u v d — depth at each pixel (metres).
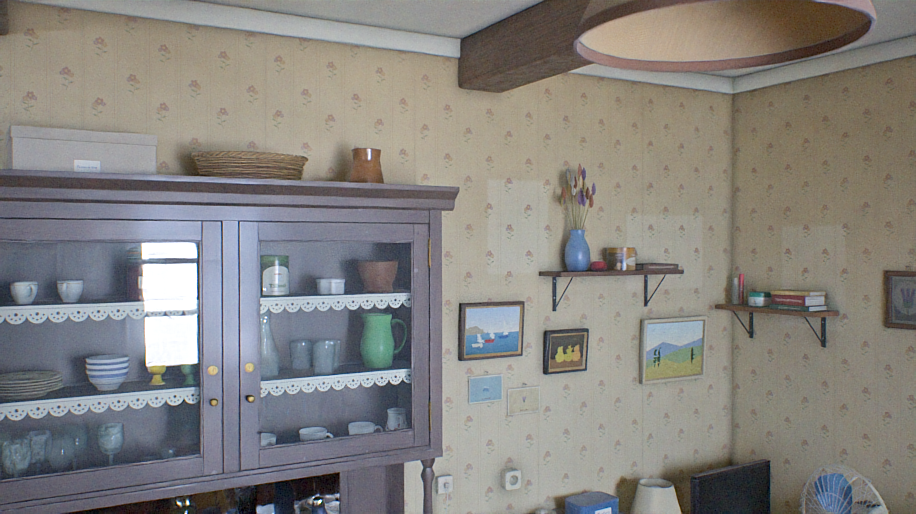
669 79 3.380
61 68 2.273
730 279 3.599
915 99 2.863
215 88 2.482
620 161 3.280
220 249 2.188
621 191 3.284
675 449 3.443
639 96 3.327
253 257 2.233
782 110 3.359
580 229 3.062
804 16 1.005
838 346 3.138
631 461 3.322
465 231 2.924
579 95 3.175
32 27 2.236
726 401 3.592
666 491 3.048
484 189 2.963
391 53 2.774
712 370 3.548
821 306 3.149
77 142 2.057
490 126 2.973
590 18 0.890
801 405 3.288
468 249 2.931
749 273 3.516
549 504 3.119
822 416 3.202
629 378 3.313
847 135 3.097
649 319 3.331
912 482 2.882
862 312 3.048
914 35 2.845
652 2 0.814
